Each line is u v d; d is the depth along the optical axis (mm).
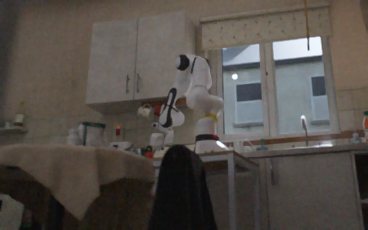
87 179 1652
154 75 3415
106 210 2328
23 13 4300
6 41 552
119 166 1772
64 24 4149
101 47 3610
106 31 3659
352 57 3457
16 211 2765
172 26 3547
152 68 3441
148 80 3409
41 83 3956
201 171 2013
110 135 3621
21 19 4277
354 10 3602
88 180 1649
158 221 1580
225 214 2653
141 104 3432
